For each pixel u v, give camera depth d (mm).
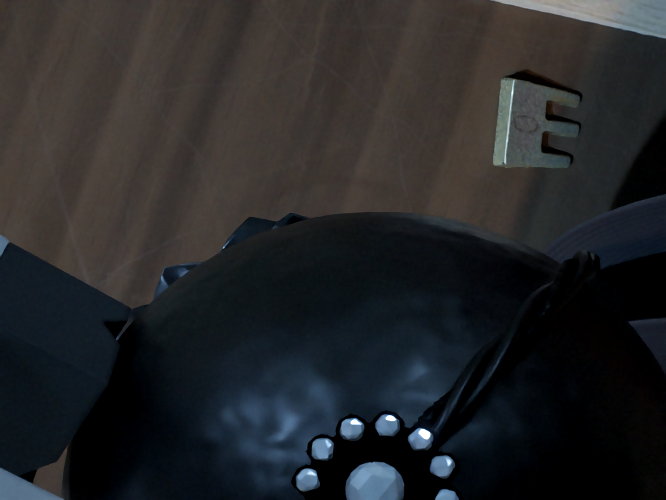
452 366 98
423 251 106
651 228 263
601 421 101
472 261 107
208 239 314
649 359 112
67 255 301
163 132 308
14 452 105
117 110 304
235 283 106
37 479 301
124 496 102
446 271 104
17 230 297
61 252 301
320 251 107
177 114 309
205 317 105
